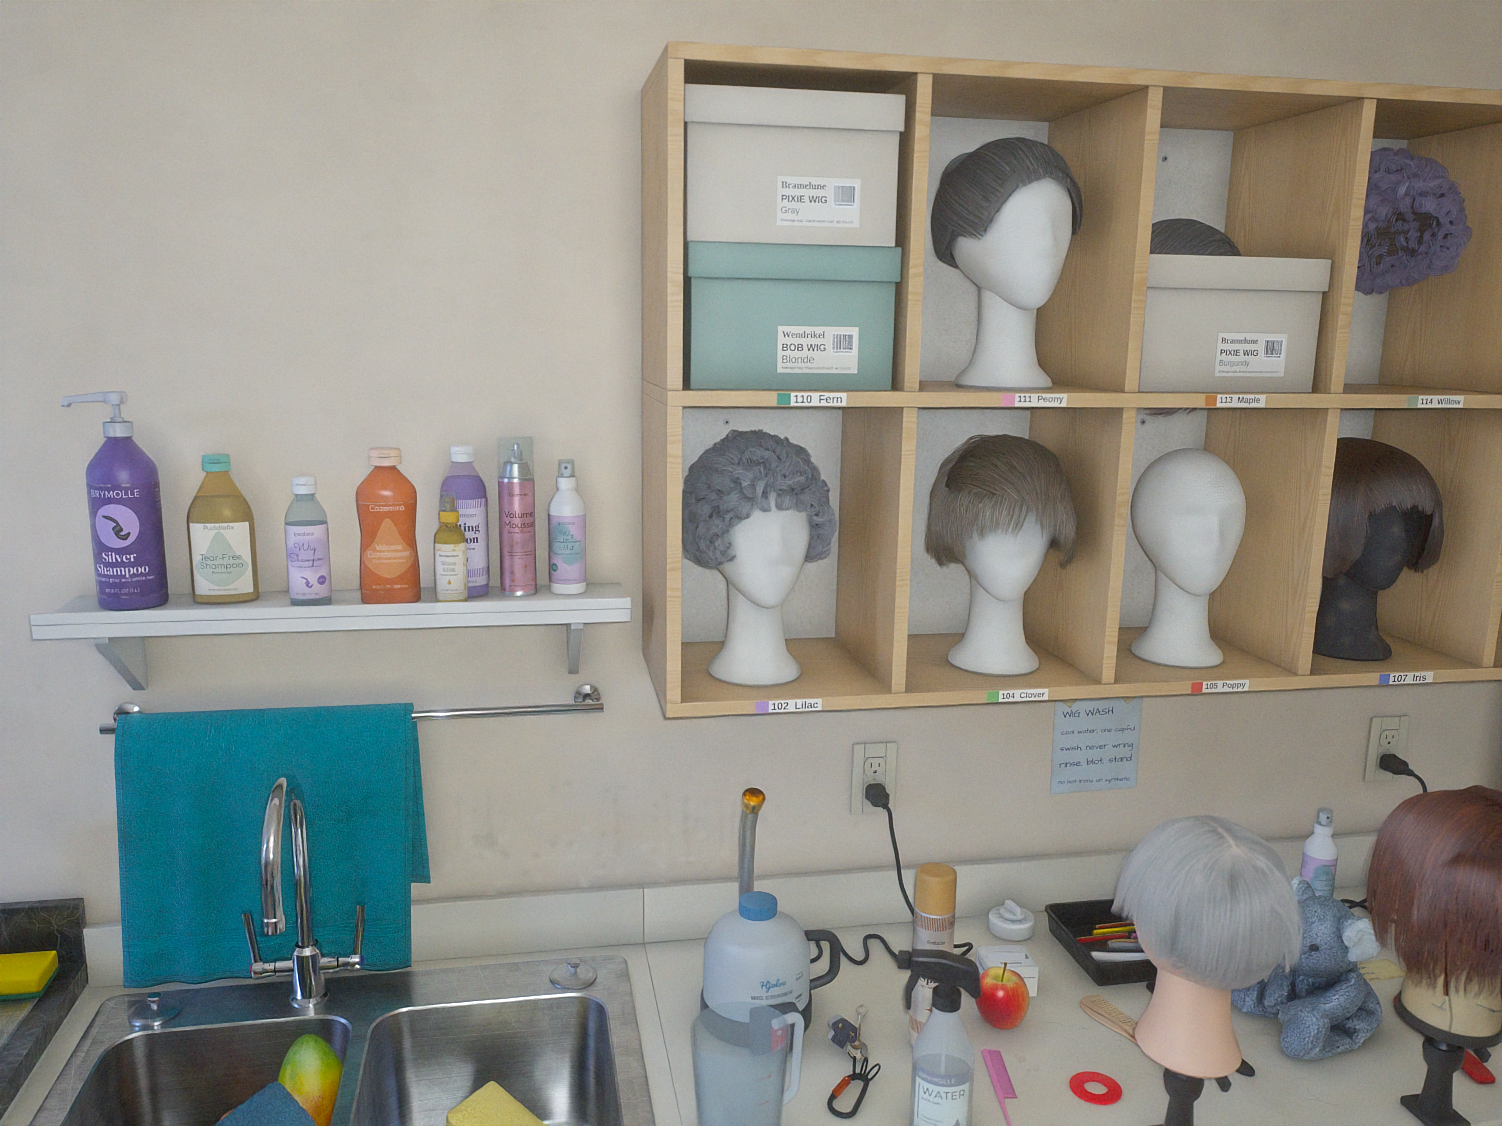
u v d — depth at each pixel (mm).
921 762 1873
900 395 1444
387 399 1614
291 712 1614
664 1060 1539
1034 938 1861
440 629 1691
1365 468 1645
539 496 1678
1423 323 1780
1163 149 1735
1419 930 1338
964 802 1902
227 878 1630
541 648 1723
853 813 1864
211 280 1544
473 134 1566
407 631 1683
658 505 1502
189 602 1563
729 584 1568
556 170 1594
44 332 1520
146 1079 1587
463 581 1556
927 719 1860
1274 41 1741
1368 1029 1588
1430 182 1552
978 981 1362
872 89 1477
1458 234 1581
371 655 1680
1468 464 1702
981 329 1564
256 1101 1352
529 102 1571
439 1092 1668
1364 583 1694
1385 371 1860
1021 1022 1636
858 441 1646
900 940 1848
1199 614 1671
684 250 1412
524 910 1779
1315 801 2026
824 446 1732
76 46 1462
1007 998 1594
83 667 1612
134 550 1501
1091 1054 1567
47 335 1521
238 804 1609
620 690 1758
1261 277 1527
